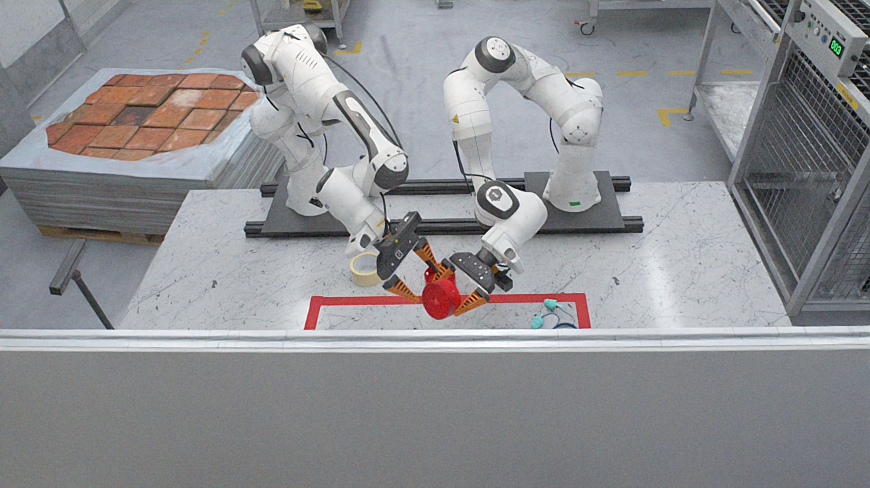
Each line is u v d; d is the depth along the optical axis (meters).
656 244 1.893
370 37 4.998
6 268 3.167
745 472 0.944
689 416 0.835
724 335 0.751
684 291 1.748
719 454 0.907
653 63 4.473
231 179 3.004
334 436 0.900
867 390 0.783
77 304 2.956
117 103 3.392
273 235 1.988
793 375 0.764
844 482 0.963
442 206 2.073
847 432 0.856
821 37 2.292
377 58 4.716
